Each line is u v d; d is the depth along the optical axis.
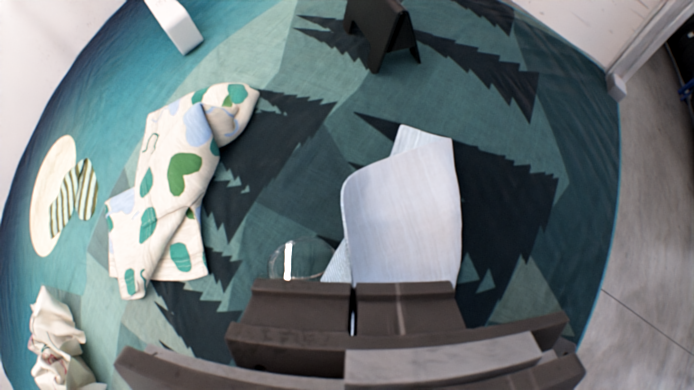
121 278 0.221
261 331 0.053
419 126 0.243
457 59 0.261
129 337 0.211
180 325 0.213
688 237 0.815
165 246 0.225
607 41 0.212
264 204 0.236
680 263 0.790
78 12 0.315
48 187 0.282
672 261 0.815
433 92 0.251
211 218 0.237
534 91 0.245
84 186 0.264
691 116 0.967
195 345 0.207
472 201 0.221
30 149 0.330
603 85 0.243
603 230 0.198
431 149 0.203
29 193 0.291
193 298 0.219
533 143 0.230
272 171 0.243
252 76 0.275
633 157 1.047
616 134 0.223
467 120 0.241
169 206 0.224
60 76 0.369
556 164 0.222
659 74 1.211
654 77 1.203
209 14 0.324
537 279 0.198
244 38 0.295
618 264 0.913
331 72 0.266
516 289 0.198
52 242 0.252
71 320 0.207
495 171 0.226
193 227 0.228
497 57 0.260
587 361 0.808
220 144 0.243
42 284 0.236
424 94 0.251
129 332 0.212
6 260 0.262
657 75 1.208
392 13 0.192
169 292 0.221
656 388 0.586
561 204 0.212
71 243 0.247
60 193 0.268
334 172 0.238
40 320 0.162
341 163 0.239
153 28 0.341
